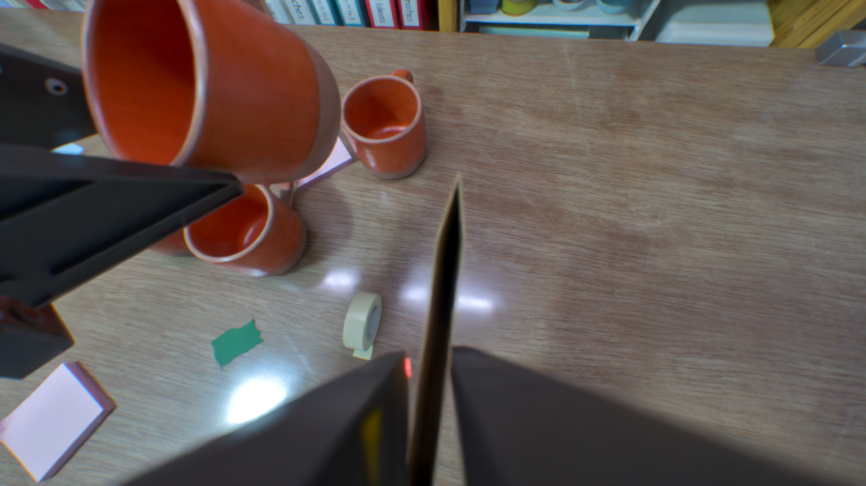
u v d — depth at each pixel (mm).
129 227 121
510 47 445
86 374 343
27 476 315
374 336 324
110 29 143
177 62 170
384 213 377
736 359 299
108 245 117
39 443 314
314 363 328
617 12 584
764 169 358
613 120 393
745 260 328
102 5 136
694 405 290
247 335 342
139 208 120
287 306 350
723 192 353
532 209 364
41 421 321
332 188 394
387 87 350
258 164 152
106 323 360
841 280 315
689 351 305
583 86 413
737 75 400
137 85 160
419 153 360
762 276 321
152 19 150
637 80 410
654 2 541
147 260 381
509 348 318
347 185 393
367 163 358
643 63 418
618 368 305
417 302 340
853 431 275
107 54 147
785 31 558
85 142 449
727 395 291
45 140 149
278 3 595
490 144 396
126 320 359
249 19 133
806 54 402
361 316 285
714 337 307
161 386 333
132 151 149
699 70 407
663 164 369
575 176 373
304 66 155
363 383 55
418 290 344
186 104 181
